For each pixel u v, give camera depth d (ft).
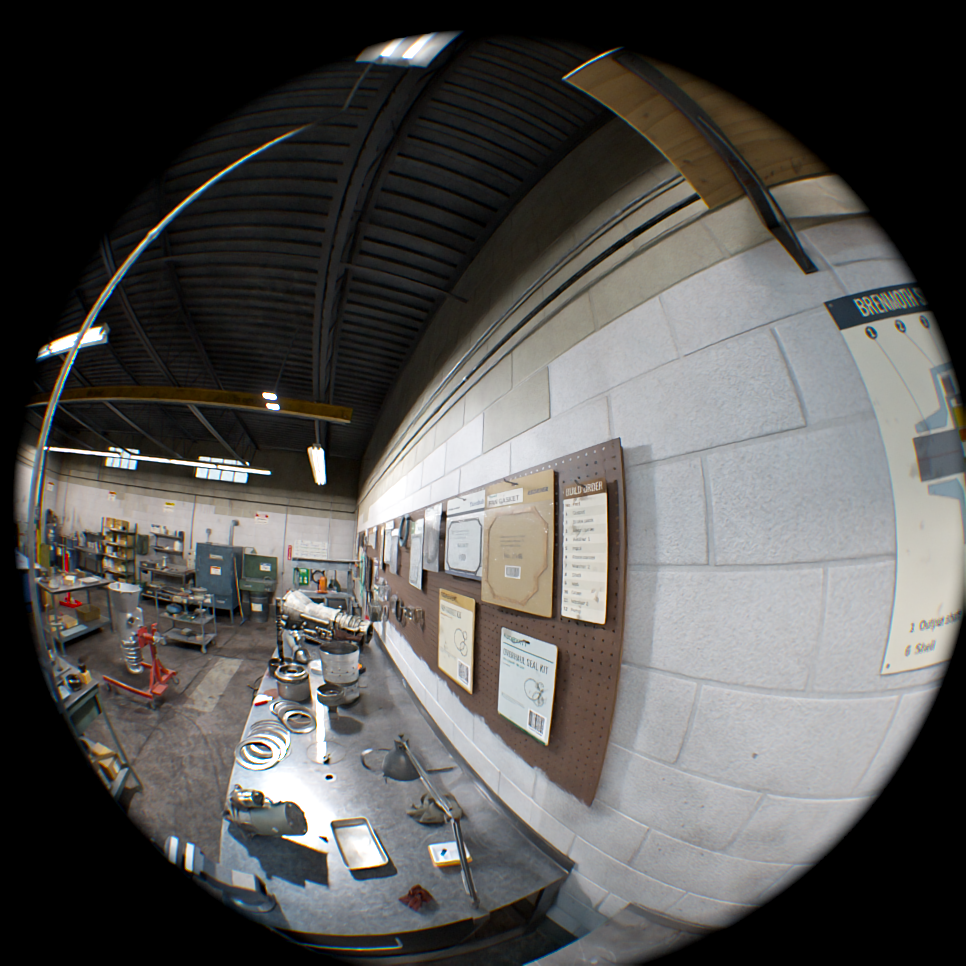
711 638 1.214
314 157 1.887
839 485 0.694
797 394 0.875
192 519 14.683
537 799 1.998
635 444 1.824
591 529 1.922
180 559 13.791
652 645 1.526
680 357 1.513
